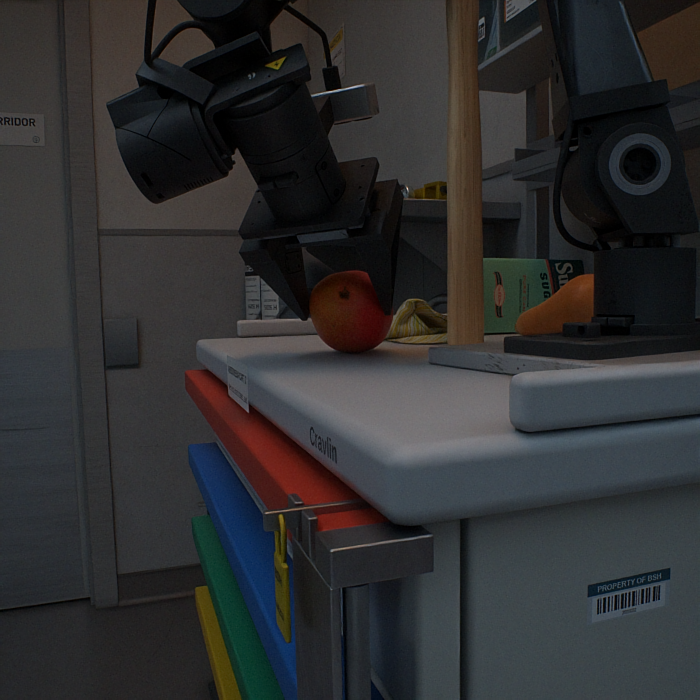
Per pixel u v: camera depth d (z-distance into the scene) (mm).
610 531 276
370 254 503
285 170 455
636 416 255
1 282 2046
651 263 408
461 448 232
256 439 406
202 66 436
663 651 292
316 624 245
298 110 433
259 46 438
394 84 1568
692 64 752
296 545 269
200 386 653
